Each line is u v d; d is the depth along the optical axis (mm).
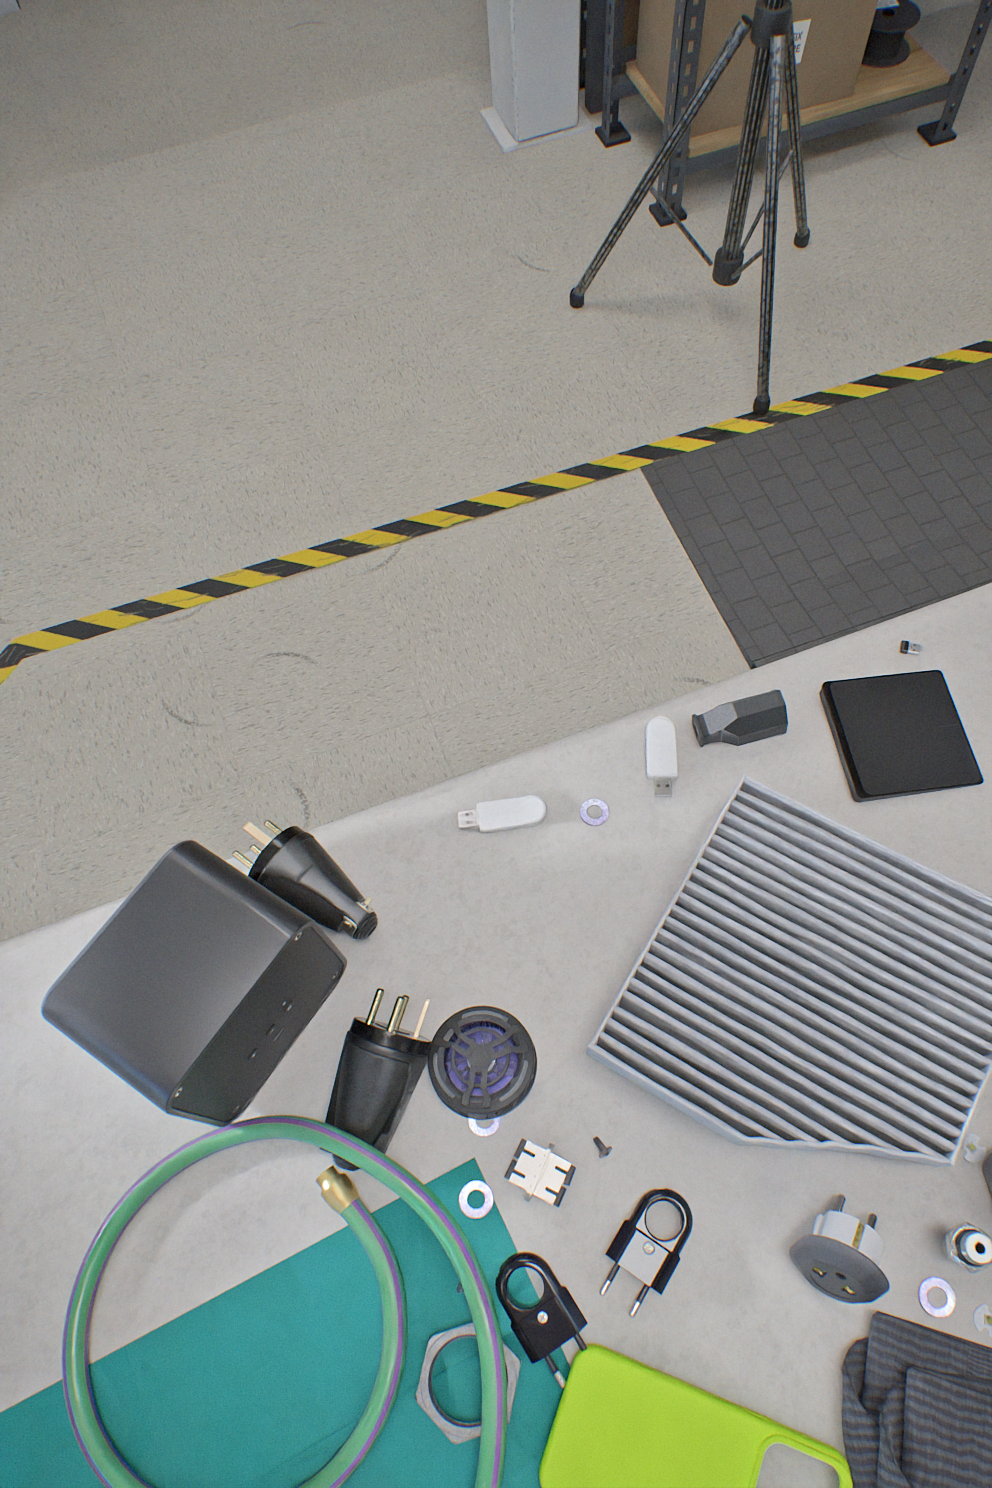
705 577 1642
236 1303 554
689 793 681
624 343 1888
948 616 737
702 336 1890
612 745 699
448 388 1851
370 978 632
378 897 655
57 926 654
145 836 1475
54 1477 521
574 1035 613
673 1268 547
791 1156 579
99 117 2245
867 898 599
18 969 641
